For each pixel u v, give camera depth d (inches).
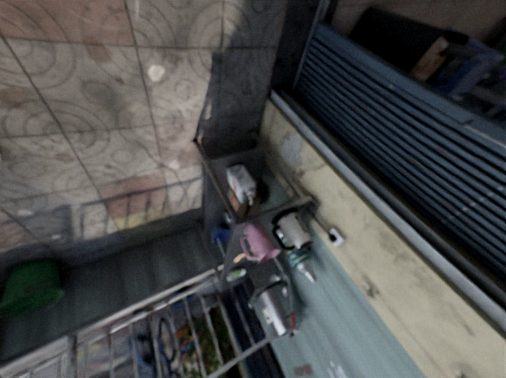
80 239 73.92
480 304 35.59
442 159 40.37
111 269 84.51
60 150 51.28
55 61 40.79
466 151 37.82
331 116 56.92
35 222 62.45
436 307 39.49
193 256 91.29
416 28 51.18
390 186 48.73
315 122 60.35
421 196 44.44
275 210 51.74
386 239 43.14
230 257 60.43
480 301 35.47
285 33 53.85
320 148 52.68
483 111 81.14
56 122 47.14
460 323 37.35
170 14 42.34
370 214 44.46
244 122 67.12
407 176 45.48
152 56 45.43
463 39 53.40
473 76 71.00
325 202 54.09
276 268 76.28
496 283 38.78
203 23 45.31
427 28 50.13
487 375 36.84
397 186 47.97
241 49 51.74
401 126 44.20
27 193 55.69
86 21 38.89
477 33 87.57
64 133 49.11
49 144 49.60
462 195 39.56
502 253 38.05
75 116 47.59
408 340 45.93
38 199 57.87
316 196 56.29
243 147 74.86
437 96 38.99
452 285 37.23
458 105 37.49
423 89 40.27
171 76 49.28
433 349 42.32
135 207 73.59
